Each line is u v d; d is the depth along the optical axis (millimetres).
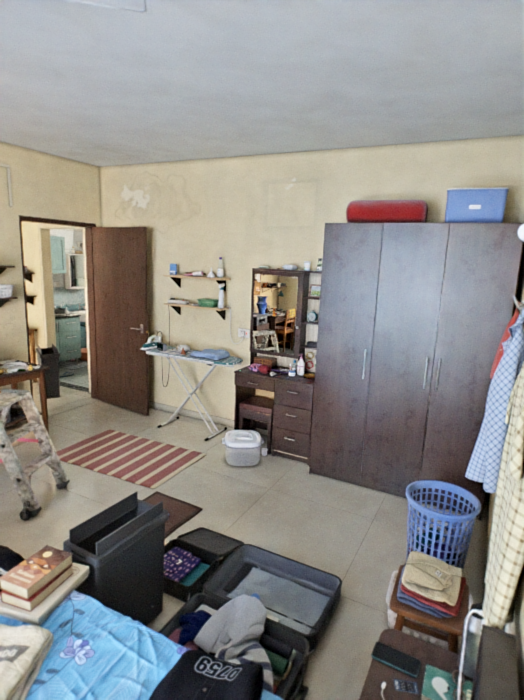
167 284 4954
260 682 1316
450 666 1543
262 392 4573
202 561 2664
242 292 4532
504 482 1275
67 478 3449
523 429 978
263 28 1900
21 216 4378
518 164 3289
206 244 4637
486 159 3376
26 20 1917
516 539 1025
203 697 1241
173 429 4717
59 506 3209
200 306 4590
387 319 3315
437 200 3575
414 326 3234
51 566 1696
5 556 1778
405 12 1735
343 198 3915
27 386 4670
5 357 4416
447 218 3150
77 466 3817
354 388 3519
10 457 2982
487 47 1982
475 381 3105
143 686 1367
